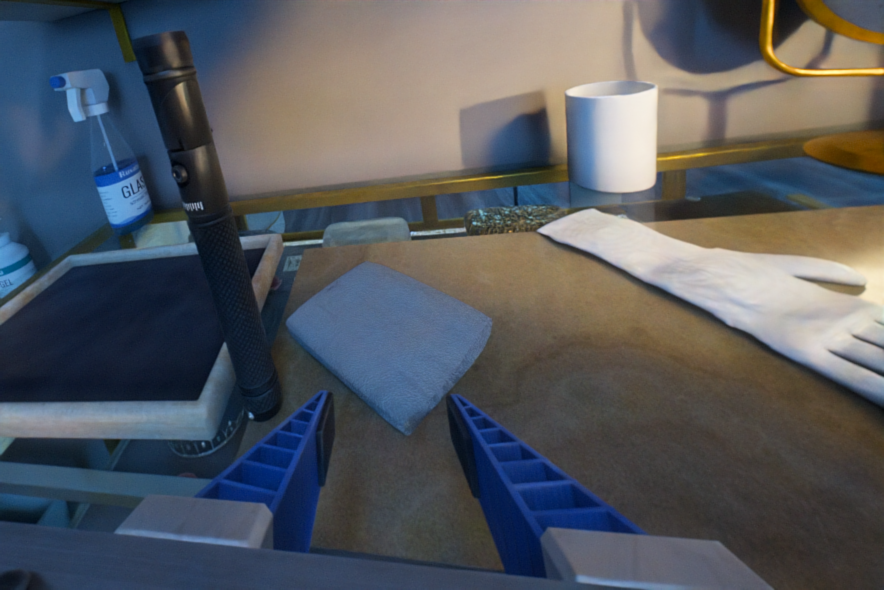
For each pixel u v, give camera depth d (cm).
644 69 47.7
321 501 18.8
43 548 5.2
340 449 21.0
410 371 23.0
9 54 65.9
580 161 42.3
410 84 53.9
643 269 28.4
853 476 15.8
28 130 69.6
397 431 21.3
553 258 32.6
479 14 49.7
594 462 18.1
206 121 20.0
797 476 16.1
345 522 17.8
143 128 64.6
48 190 72.7
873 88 43.7
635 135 38.4
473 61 51.4
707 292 24.9
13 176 73.4
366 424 22.1
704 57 46.1
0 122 70.4
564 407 20.7
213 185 20.1
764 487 16.0
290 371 26.8
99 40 61.7
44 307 40.1
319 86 56.6
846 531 14.4
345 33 53.7
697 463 17.2
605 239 32.0
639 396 20.5
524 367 23.5
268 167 62.0
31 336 35.5
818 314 22.1
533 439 19.5
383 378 22.9
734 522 15.2
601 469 17.8
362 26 53.0
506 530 8.0
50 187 72.4
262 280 35.3
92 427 24.5
